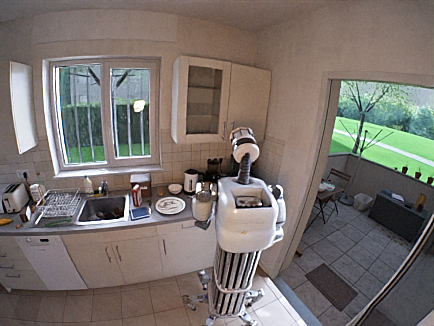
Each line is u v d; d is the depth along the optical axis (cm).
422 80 49.7
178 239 146.7
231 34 158.2
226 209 77.1
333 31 90.5
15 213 98.2
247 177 94.9
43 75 105.2
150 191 157.8
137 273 142.1
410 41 49.6
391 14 53.2
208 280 145.5
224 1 108.1
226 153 202.9
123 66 140.0
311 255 203.5
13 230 82.0
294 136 139.3
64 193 141.2
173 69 143.4
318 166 138.0
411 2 40.3
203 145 188.2
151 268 146.4
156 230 139.5
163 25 131.2
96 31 110.8
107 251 122.7
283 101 146.8
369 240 218.4
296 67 127.4
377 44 66.9
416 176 224.0
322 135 118.7
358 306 122.7
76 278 116.4
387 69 65.7
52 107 125.0
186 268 164.0
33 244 92.0
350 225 260.0
